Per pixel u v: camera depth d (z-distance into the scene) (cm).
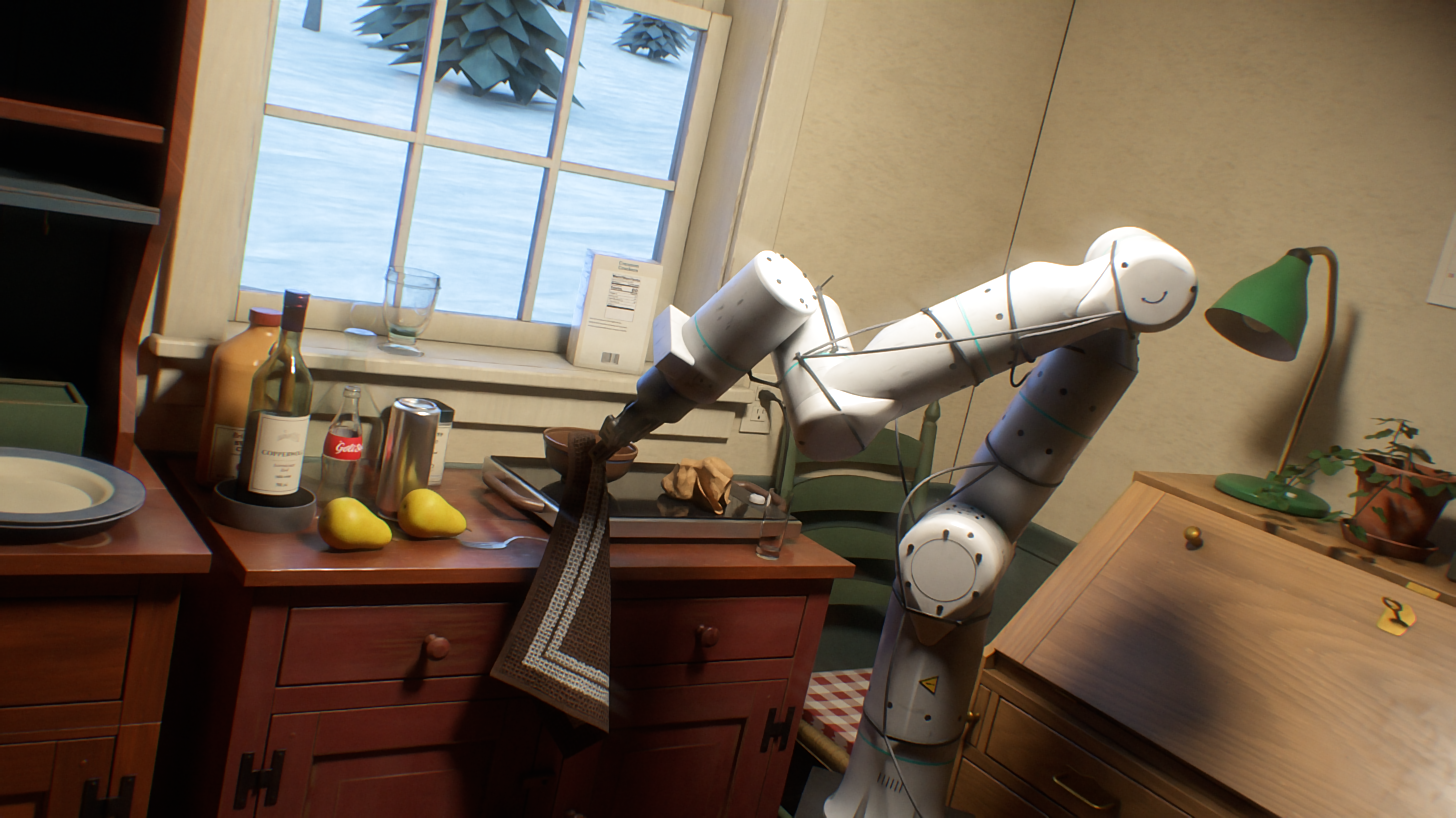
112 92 179.5
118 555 148.0
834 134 246.1
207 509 179.1
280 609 167.3
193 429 198.9
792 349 163.4
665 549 203.1
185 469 193.3
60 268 182.0
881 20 244.7
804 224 248.0
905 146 255.8
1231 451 233.5
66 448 170.1
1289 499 205.7
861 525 276.9
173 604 155.3
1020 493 163.6
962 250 271.0
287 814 175.7
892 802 164.9
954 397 281.4
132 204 161.6
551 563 179.4
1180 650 187.8
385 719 179.6
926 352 154.9
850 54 243.1
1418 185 210.3
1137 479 214.2
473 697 186.1
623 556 195.6
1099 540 207.7
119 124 158.2
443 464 210.5
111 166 181.9
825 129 244.7
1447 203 206.5
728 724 214.2
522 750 193.0
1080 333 153.7
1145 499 208.4
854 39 242.6
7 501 152.6
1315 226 223.7
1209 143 241.1
